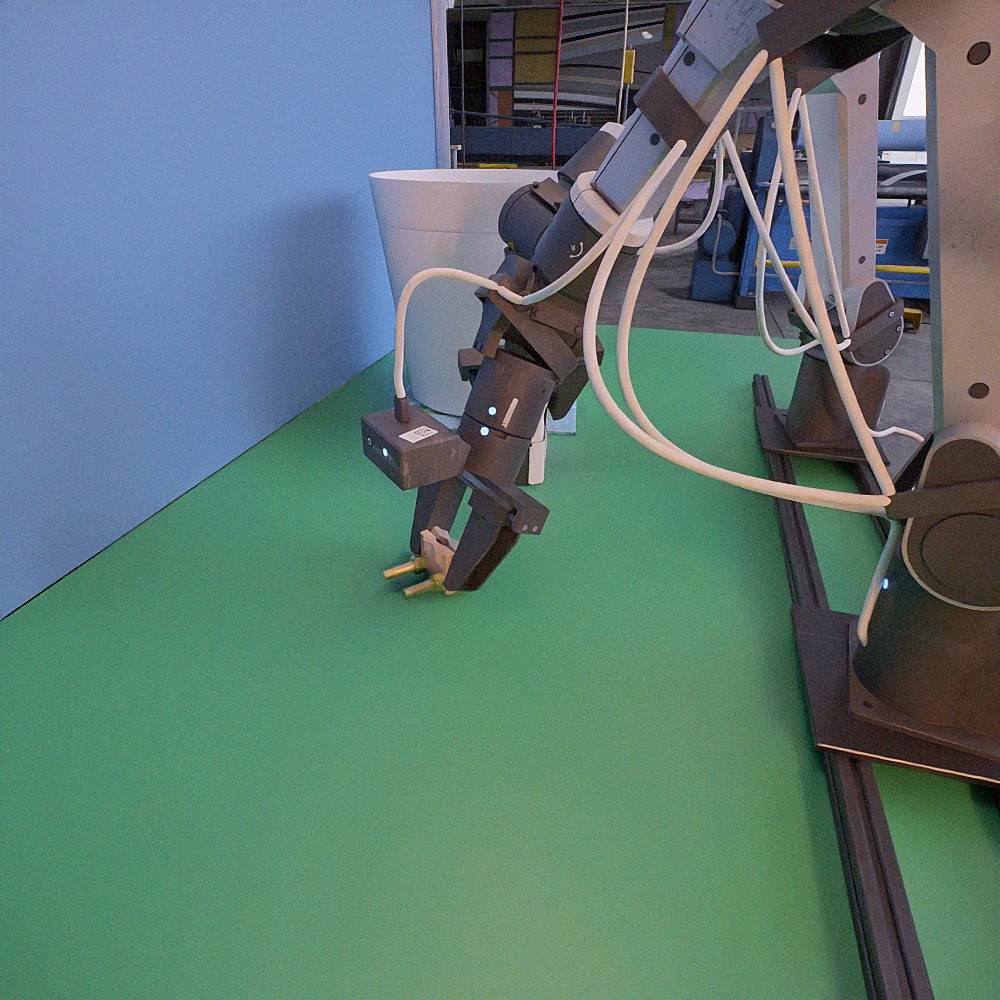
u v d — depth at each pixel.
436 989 0.277
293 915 0.303
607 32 12.732
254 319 0.727
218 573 0.538
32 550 0.503
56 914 0.303
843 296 0.632
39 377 0.489
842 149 0.561
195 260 0.628
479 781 0.367
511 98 13.658
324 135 0.812
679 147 0.334
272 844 0.334
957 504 0.300
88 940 0.293
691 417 0.842
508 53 13.301
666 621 0.488
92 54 0.495
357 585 0.525
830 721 0.373
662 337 1.175
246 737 0.392
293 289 0.792
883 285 0.614
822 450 0.694
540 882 0.317
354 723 0.402
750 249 4.605
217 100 0.627
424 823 0.344
